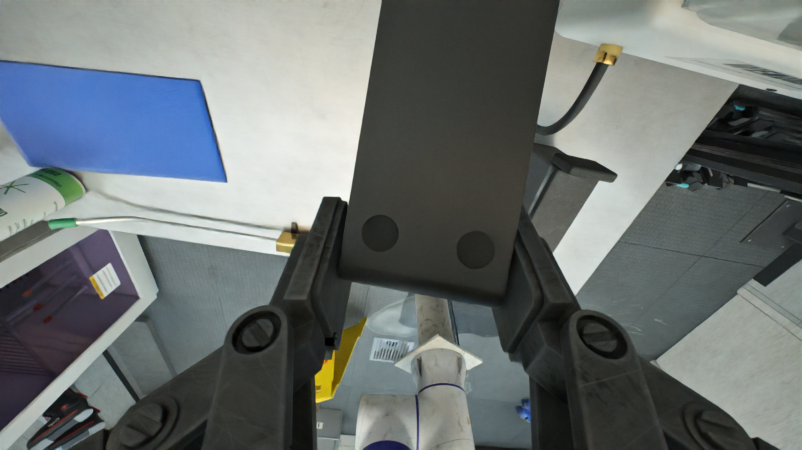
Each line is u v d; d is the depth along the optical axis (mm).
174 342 2160
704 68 205
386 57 73
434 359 917
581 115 387
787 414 1578
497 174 72
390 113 73
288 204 463
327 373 1493
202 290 1845
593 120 390
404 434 742
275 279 1792
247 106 378
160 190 448
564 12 201
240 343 56
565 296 60
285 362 51
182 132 394
